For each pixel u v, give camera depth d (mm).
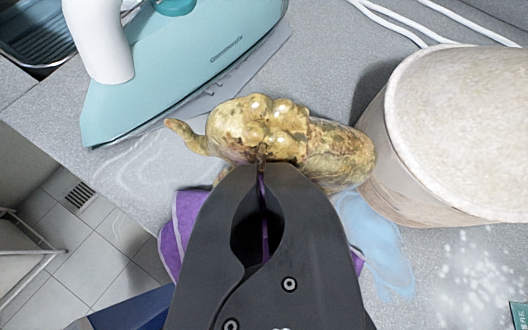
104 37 186
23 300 955
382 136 205
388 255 256
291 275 89
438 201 185
